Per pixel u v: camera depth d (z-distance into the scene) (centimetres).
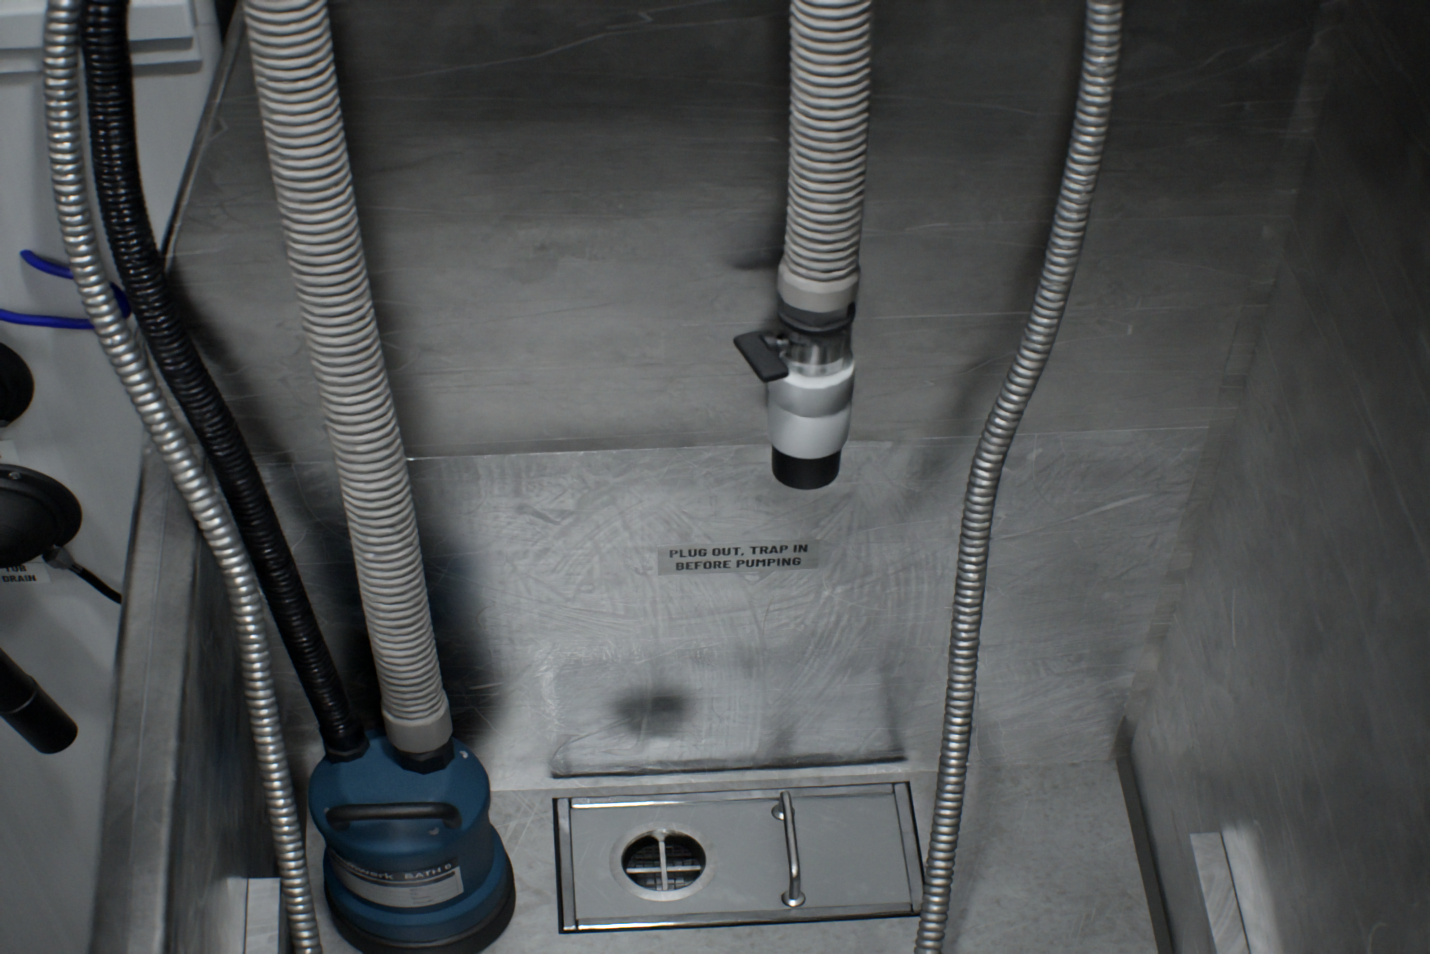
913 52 97.8
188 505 111.1
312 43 91.1
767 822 144.4
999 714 142.1
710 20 95.7
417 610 116.3
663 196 104.0
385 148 100.5
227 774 119.0
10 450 121.4
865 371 114.8
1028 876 141.3
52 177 100.5
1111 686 140.4
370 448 107.8
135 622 107.8
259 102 94.8
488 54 96.5
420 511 121.9
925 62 98.3
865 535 125.9
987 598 131.6
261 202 102.7
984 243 107.7
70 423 120.0
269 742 117.1
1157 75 99.5
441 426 116.3
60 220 102.0
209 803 112.6
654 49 96.9
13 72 99.3
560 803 145.0
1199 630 128.4
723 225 105.8
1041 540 127.3
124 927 95.2
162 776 101.2
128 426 120.5
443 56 96.4
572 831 143.9
